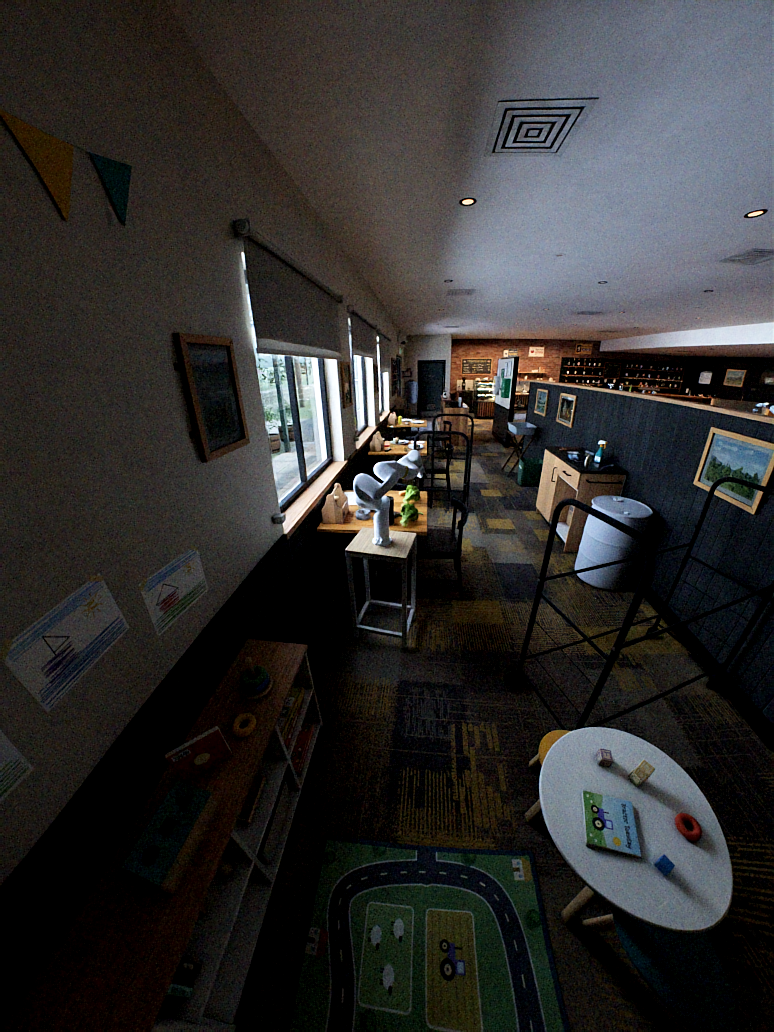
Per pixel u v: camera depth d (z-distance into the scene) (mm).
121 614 829
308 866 1130
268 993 807
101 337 731
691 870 733
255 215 1387
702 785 1263
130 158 715
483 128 1321
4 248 491
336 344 2779
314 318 2199
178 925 598
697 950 709
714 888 696
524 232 2582
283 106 1147
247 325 1422
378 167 1664
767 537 1486
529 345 12637
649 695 1738
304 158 1536
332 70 990
